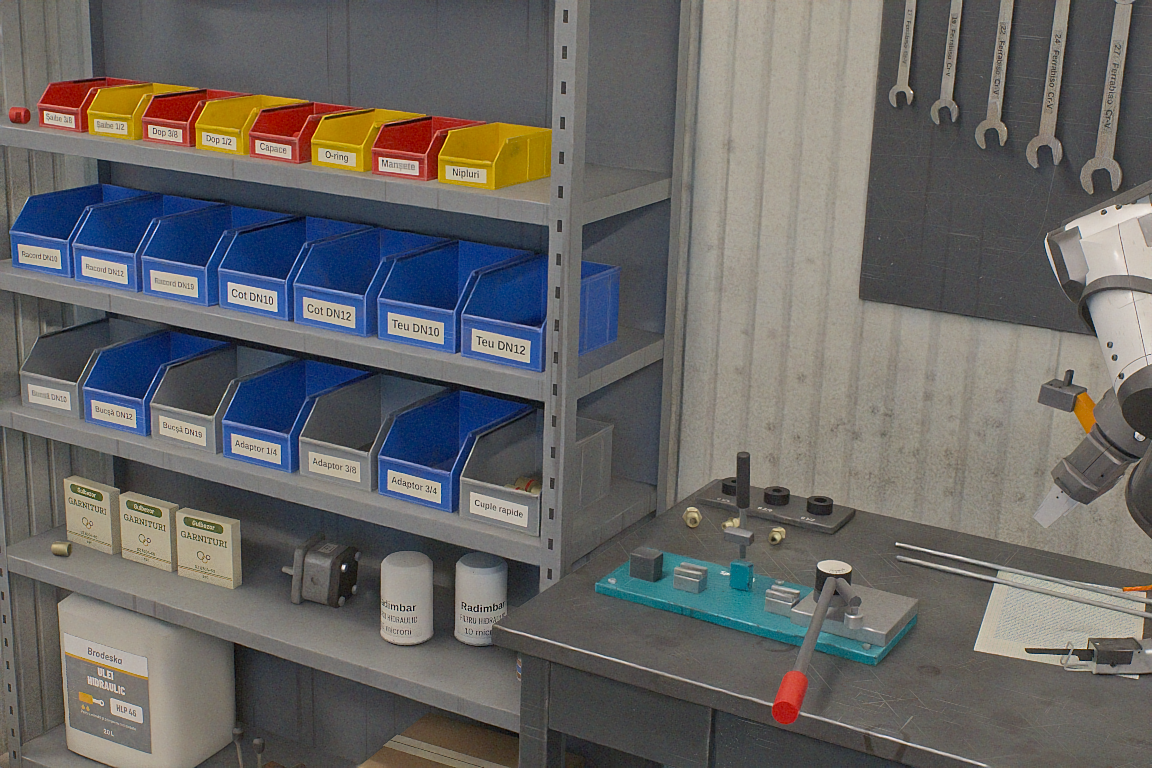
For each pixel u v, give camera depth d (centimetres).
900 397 265.2
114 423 305.9
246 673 349.5
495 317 268.8
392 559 291.0
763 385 276.9
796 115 262.7
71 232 321.0
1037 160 242.2
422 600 290.4
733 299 275.9
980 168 248.7
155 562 320.8
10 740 337.7
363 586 315.9
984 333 255.8
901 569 247.8
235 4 308.7
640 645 220.3
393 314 267.7
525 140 257.6
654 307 279.4
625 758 305.0
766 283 272.2
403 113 277.3
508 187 255.3
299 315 277.4
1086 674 216.4
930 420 263.6
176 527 315.3
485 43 283.7
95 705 330.8
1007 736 199.9
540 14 277.0
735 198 271.4
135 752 328.8
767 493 268.4
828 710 204.7
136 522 320.9
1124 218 161.4
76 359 327.8
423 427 286.5
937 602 236.7
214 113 282.5
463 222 294.7
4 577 326.3
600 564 245.9
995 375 256.5
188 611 302.9
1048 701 208.9
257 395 299.0
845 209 262.3
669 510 267.9
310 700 342.0
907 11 247.3
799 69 260.6
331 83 302.0
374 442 278.3
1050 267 247.0
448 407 292.2
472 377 258.2
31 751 339.5
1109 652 215.0
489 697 274.9
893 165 255.3
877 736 199.4
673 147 267.4
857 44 255.0
